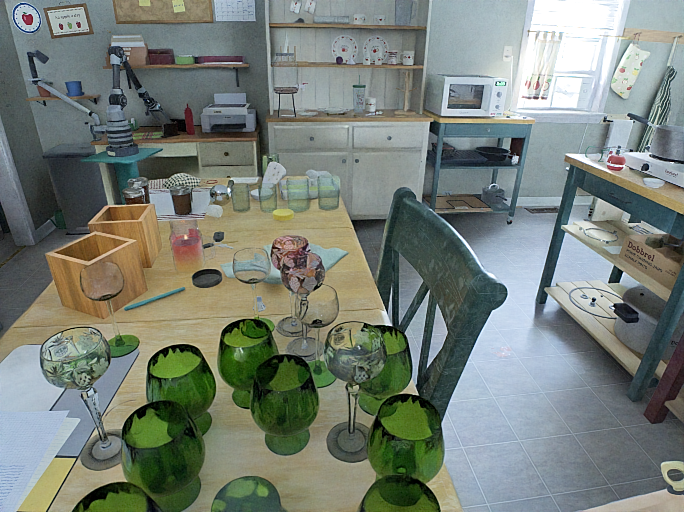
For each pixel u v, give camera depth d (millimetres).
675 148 1663
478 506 1341
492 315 2322
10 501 552
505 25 3204
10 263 2784
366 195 3251
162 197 1697
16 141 2876
